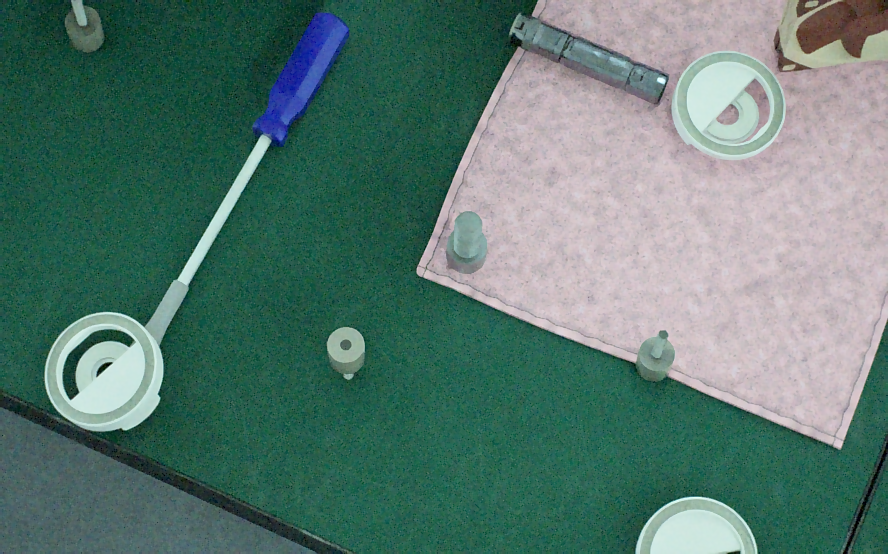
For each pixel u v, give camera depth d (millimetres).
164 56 1737
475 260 1659
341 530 1613
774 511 1624
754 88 1733
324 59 1711
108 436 1634
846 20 1679
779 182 1707
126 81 1730
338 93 1730
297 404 1645
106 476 2447
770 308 1672
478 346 1662
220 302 1670
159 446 1632
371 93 1730
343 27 1719
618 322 1666
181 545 2423
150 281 1675
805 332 1666
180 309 1668
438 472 1629
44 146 1710
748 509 1624
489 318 1670
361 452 1633
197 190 1700
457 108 1727
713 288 1677
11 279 1673
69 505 2435
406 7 1756
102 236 1686
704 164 1711
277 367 1654
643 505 1624
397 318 1668
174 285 1660
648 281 1678
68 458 2453
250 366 1654
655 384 1655
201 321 1665
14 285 1672
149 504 2437
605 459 1635
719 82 1712
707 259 1684
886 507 1626
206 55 1738
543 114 1722
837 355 1661
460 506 1621
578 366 1658
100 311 1666
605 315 1668
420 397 1648
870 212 1700
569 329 1664
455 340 1663
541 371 1657
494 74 1737
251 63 1737
